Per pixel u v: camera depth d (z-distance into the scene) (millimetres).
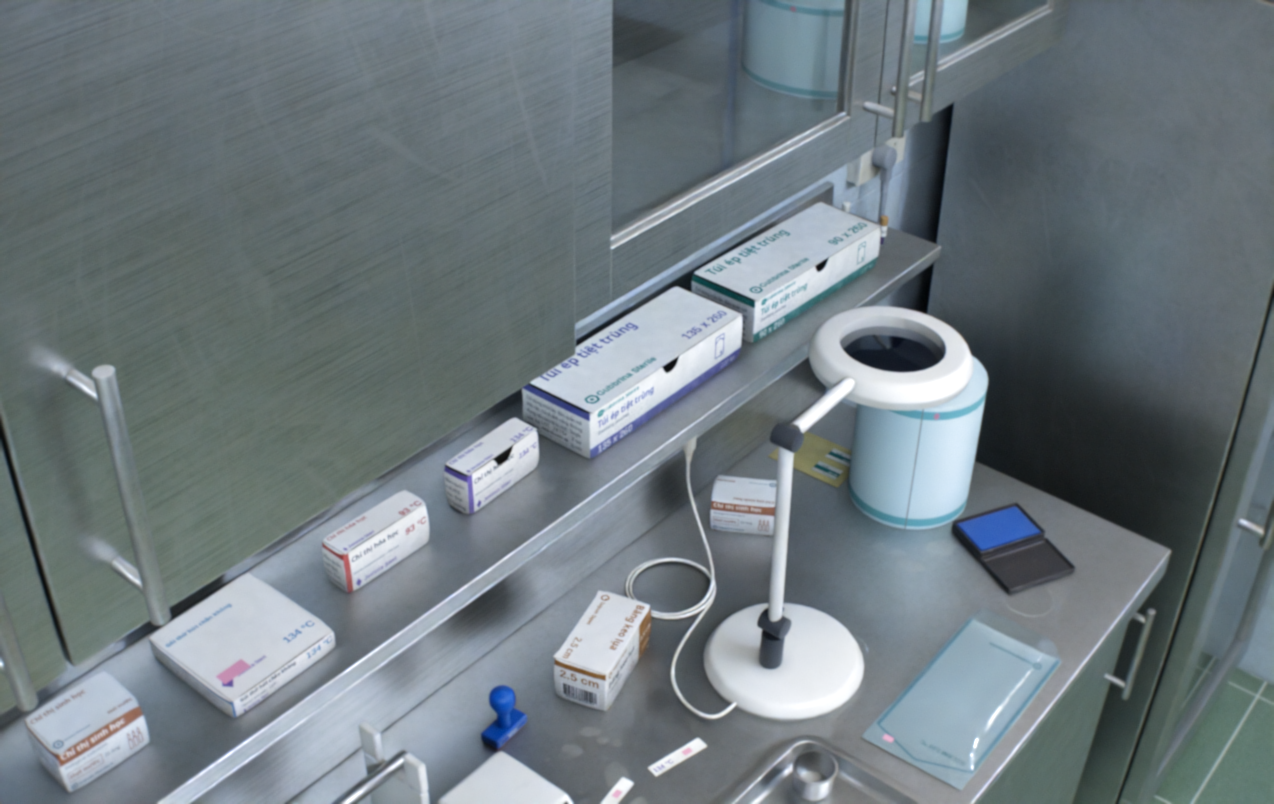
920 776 1618
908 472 1929
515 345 1038
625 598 1774
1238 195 1841
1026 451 2267
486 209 958
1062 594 1871
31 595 775
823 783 1562
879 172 2101
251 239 810
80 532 788
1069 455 2214
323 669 1291
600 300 1152
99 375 711
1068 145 1983
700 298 1713
